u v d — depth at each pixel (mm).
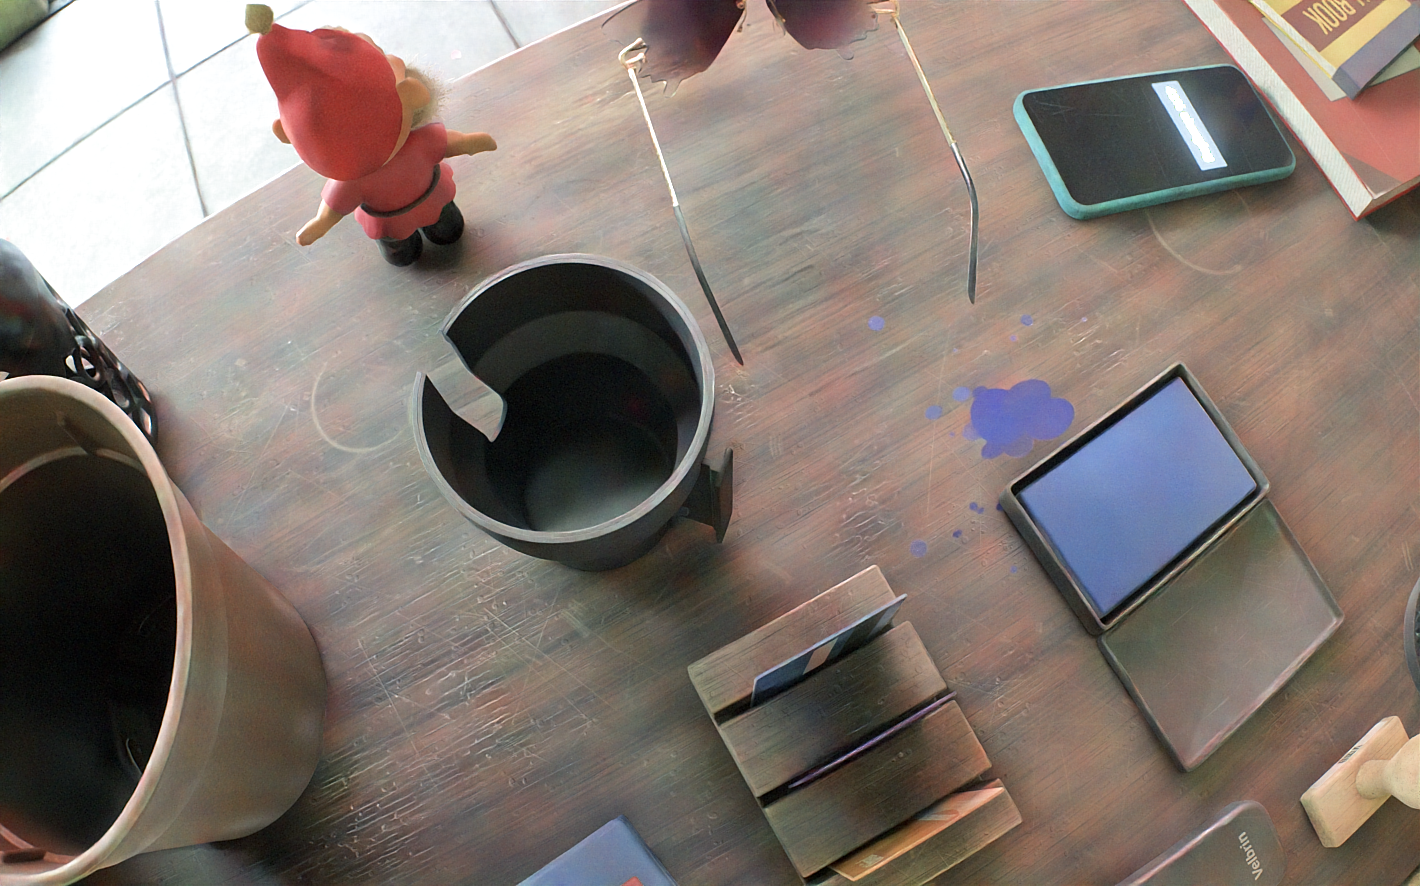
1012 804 339
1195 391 421
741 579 402
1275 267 460
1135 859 359
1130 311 448
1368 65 472
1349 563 403
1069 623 395
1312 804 351
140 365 434
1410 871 348
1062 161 464
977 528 410
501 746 376
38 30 1552
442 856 359
